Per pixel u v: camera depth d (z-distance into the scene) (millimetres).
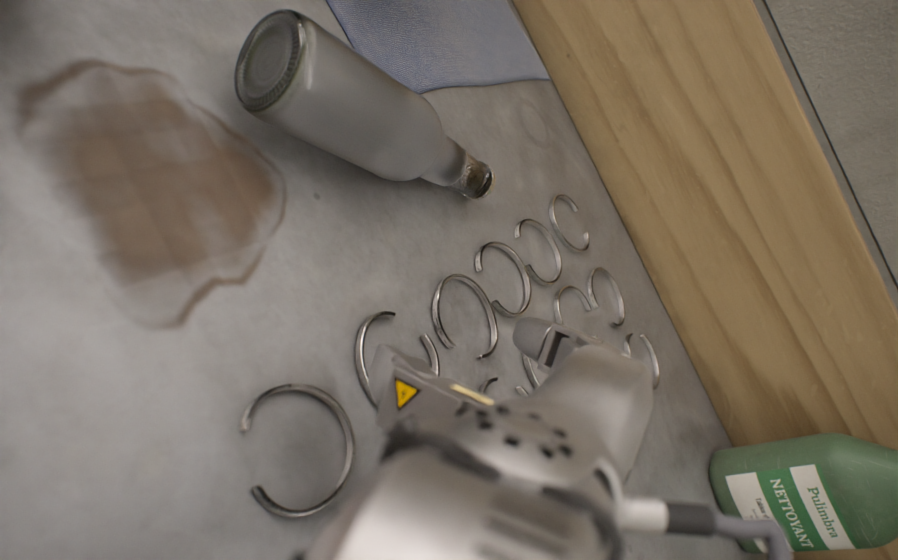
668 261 646
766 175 567
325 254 323
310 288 307
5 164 220
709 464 613
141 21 285
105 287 232
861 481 515
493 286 431
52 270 220
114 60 268
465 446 136
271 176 313
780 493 552
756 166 569
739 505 578
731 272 615
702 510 169
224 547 232
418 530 90
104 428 215
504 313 423
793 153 549
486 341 403
